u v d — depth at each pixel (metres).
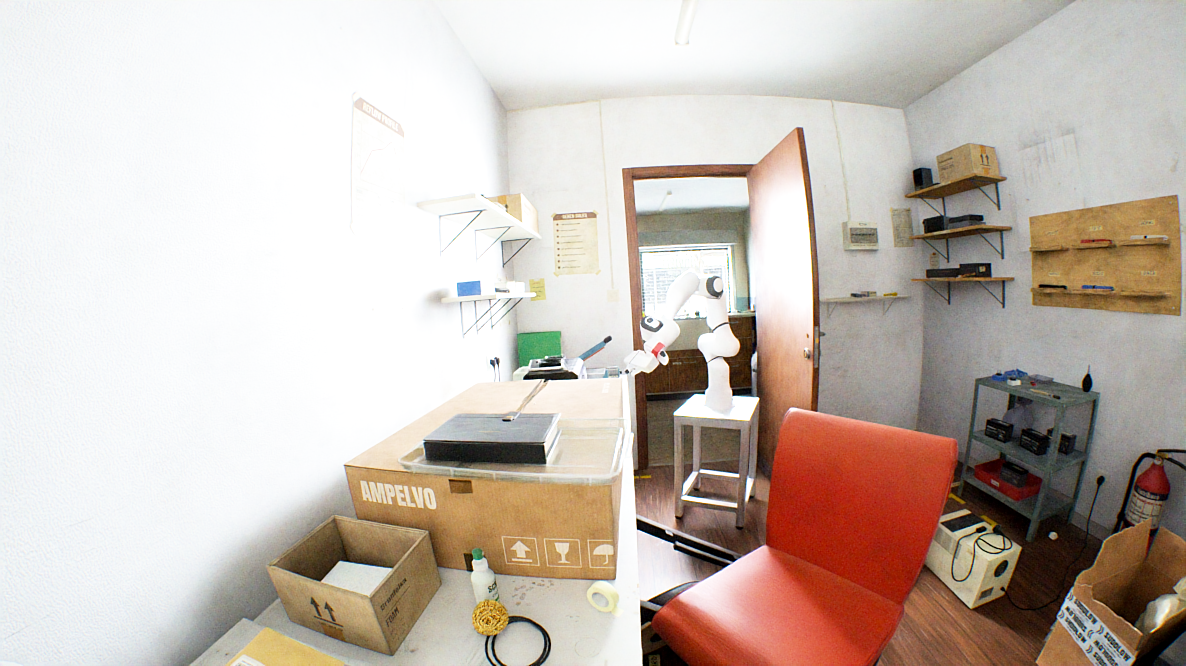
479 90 1.974
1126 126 0.688
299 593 0.471
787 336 2.023
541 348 2.525
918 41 1.443
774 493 1.060
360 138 0.961
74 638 0.174
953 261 2.052
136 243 0.367
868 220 2.409
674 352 4.331
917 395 2.486
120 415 0.332
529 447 0.709
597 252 2.598
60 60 0.191
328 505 0.776
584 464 0.708
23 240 0.195
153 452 0.378
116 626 0.237
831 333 2.512
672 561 1.657
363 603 0.451
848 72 1.925
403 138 1.204
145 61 0.321
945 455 0.672
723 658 0.664
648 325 1.748
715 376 1.978
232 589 0.460
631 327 2.627
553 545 0.672
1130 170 0.723
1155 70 0.475
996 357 1.703
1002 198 1.542
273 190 0.662
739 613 0.771
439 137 1.498
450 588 0.645
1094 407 0.991
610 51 1.899
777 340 2.174
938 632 0.869
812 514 0.948
